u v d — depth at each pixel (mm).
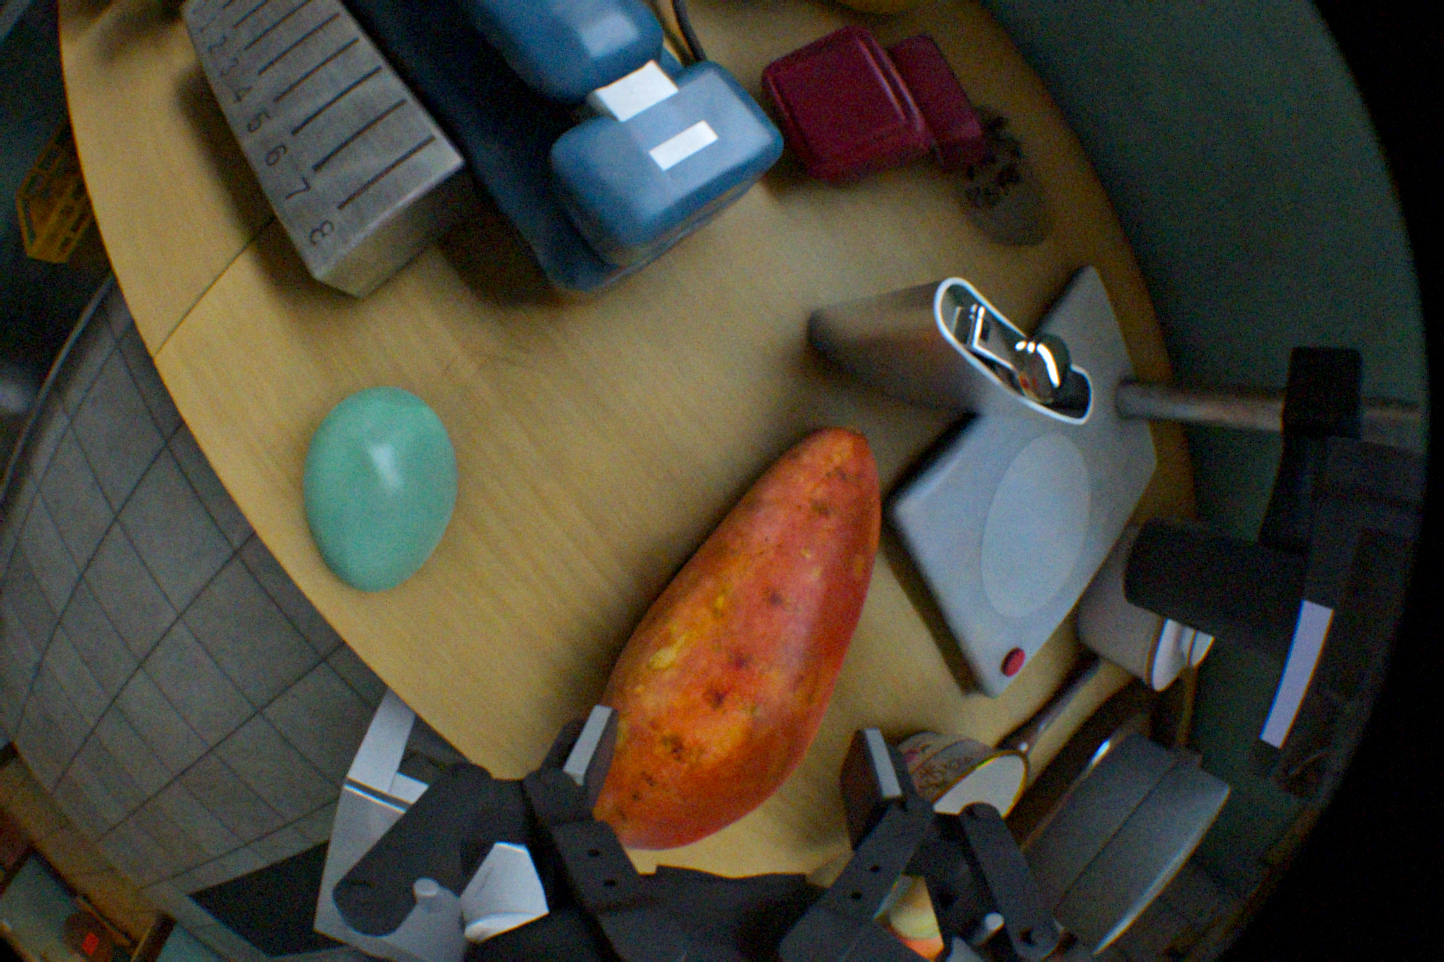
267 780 1048
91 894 899
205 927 1023
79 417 933
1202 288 224
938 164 252
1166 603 136
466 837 105
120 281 205
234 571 1019
